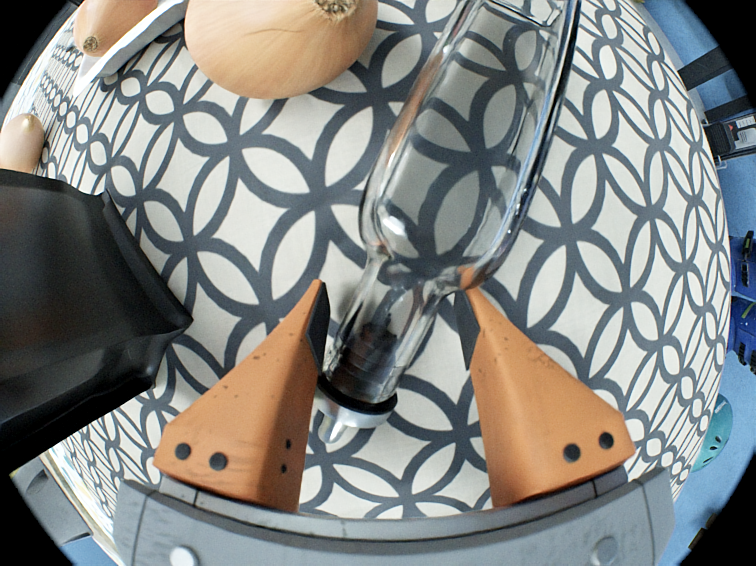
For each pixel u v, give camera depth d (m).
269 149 0.121
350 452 0.131
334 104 0.118
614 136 0.110
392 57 0.114
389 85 0.116
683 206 0.108
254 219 0.124
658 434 0.122
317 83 0.090
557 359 0.122
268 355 0.072
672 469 0.123
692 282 0.112
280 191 0.122
